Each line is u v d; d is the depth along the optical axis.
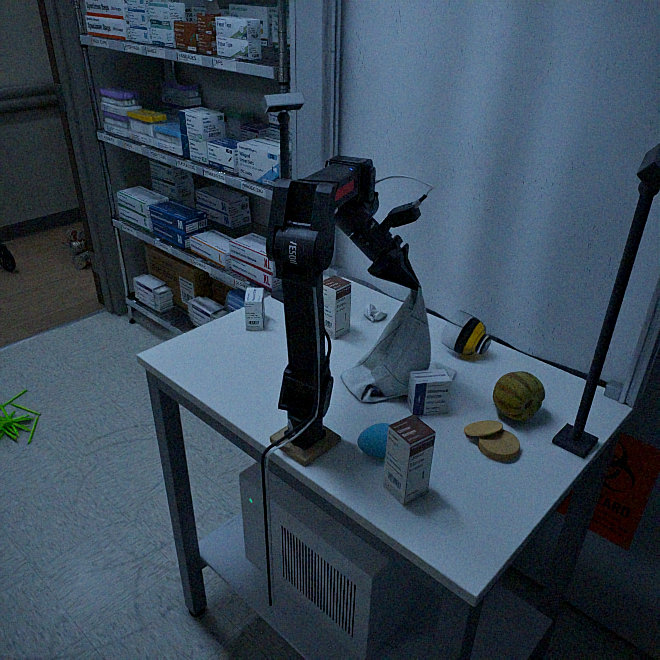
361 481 1.001
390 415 1.150
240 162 2.093
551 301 1.260
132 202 2.724
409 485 0.939
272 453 1.060
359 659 1.415
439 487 0.993
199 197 2.835
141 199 2.705
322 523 1.365
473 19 1.164
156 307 2.950
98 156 2.818
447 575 0.850
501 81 1.159
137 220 2.752
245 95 2.598
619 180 1.087
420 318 1.127
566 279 1.223
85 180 2.868
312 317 0.863
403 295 1.539
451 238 1.382
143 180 3.049
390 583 1.334
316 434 1.042
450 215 1.364
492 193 1.261
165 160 2.359
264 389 1.212
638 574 1.582
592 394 1.027
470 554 0.881
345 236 1.616
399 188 1.423
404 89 1.319
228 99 2.682
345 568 1.304
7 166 3.884
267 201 2.759
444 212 1.373
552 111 1.123
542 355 1.324
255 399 1.184
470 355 1.334
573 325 1.255
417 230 1.435
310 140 1.806
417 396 1.127
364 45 1.353
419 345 1.146
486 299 1.376
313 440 1.044
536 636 1.473
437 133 1.305
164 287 2.931
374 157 1.457
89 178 2.863
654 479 1.450
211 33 1.961
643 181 0.796
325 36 1.363
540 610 1.528
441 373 1.141
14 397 2.595
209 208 2.808
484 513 0.948
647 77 0.997
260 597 1.548
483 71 1.181
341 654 1.425
